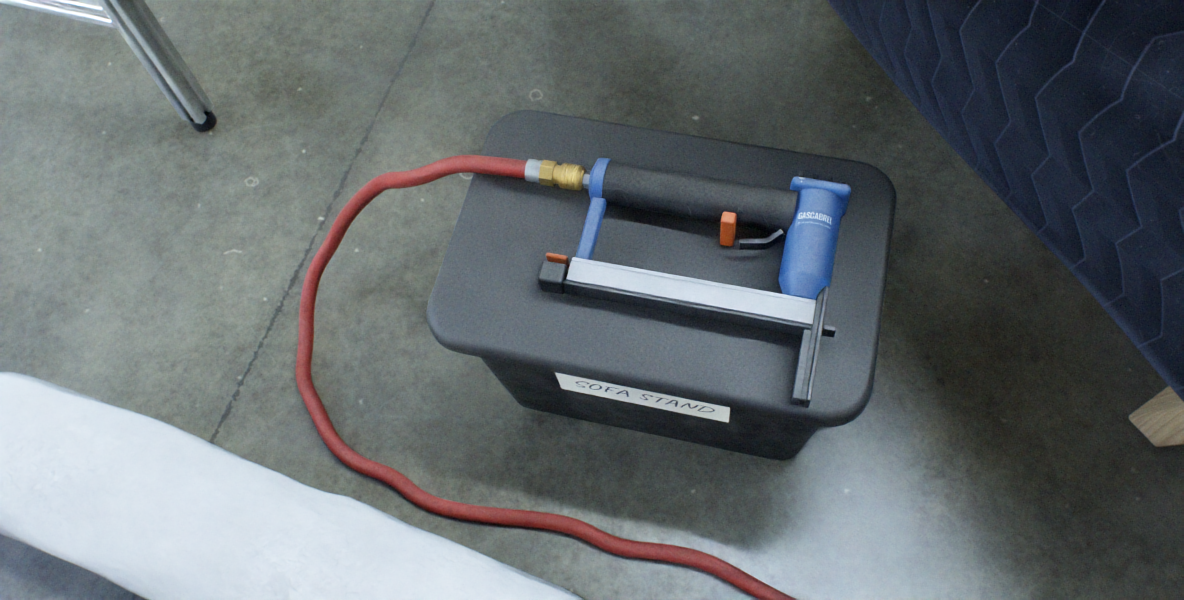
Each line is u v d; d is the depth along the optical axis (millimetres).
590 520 1003
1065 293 1080
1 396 953
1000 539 967
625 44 1280
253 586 860
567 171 874
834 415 790
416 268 1150
